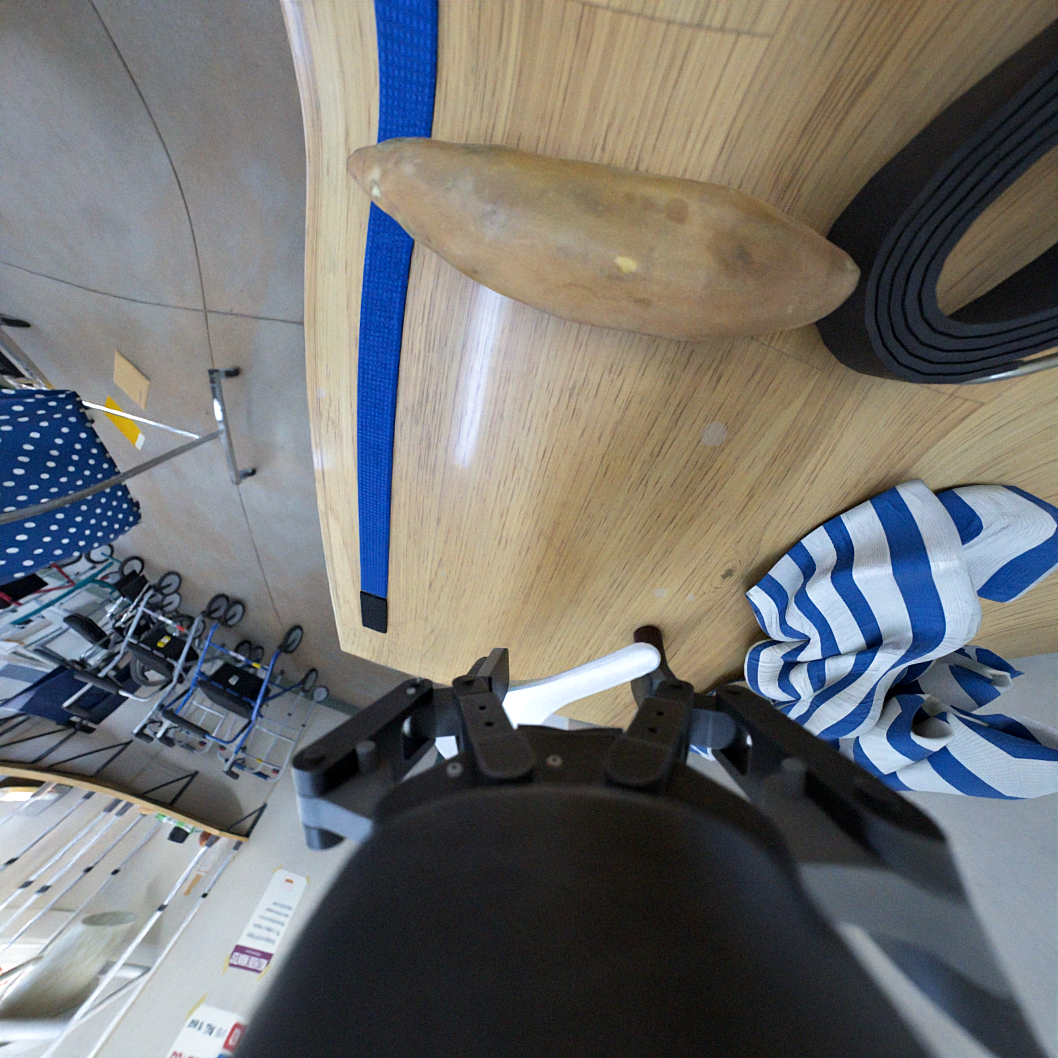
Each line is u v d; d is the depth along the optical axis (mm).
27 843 1448
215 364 1038
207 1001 1229
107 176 752
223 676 1661
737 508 183
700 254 87
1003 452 133
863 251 90
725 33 87
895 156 93
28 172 792
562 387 166
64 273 928
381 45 98
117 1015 1181
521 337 156
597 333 149
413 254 141
